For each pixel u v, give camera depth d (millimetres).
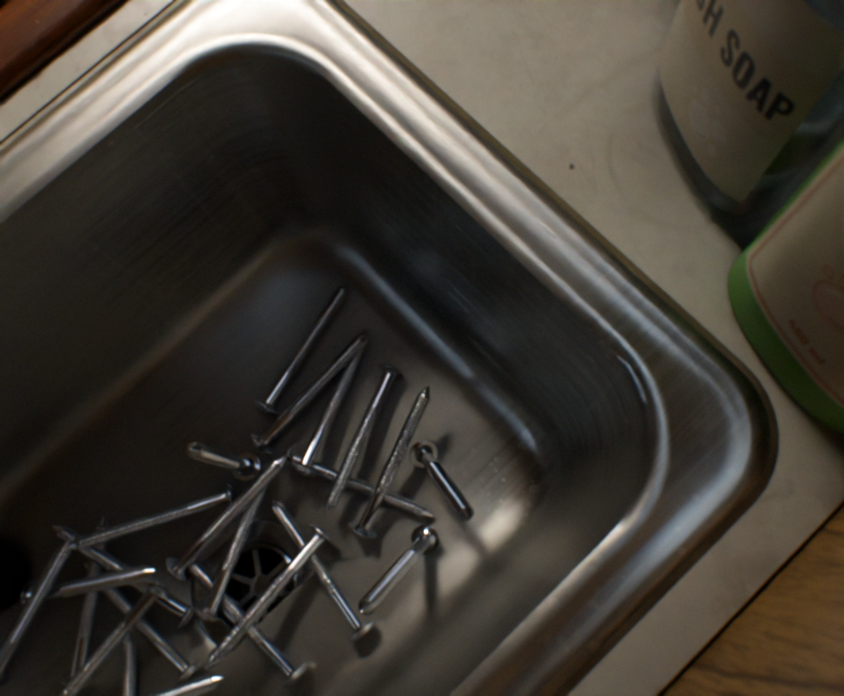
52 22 334
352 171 386
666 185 301
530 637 262
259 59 333
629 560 266
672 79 277
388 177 347
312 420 445
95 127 325
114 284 395
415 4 331
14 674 424
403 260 428
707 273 291
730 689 218
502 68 320
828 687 175
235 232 436
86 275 376
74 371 422
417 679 330
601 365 301
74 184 331
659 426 276
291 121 372
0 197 322
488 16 327
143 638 423
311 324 460
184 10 336
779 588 253
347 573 423
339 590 412
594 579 265
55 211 334
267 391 452
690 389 279
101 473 447
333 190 424
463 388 441
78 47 339
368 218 424
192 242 415
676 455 273
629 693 258
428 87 318
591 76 316
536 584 294
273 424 435
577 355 315
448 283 390
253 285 466
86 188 337
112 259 381
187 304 450
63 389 427
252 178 410
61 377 418
